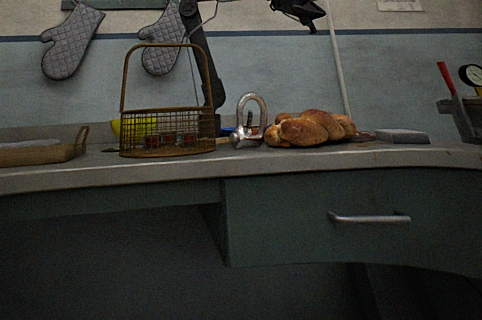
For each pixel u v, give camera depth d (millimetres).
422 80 1420
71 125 1180
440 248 605
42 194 579
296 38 1421
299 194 603
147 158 639
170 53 1281
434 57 1460
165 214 1159
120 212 1147
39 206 573
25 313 1056
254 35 1405
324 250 580
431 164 626
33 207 572
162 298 1088
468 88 1430
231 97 1310
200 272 1118
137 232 1134
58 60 1231
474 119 1000
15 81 1248
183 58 1340
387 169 634
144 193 595
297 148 693
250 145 744
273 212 589
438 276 1204
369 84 1389
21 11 1336
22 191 544
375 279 1173
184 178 574
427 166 626
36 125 1207
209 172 581
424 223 613
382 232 599
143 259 1112
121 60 1312
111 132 1186
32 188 546
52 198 579
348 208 605
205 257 1132
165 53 1279
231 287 1115
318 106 1336
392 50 1450
